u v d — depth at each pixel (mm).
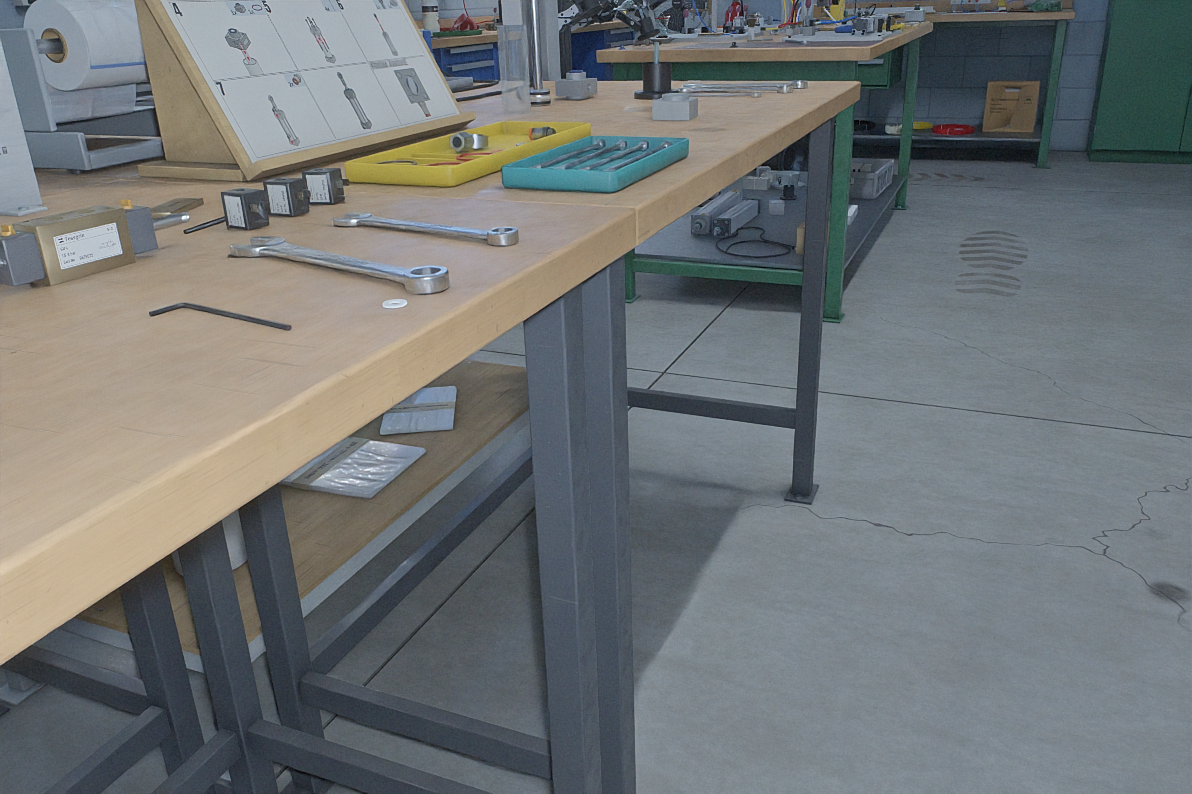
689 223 3917
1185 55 5473
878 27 3450
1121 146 5763
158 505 370
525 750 1163
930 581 1803
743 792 1343
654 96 1625
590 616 937
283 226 782
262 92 1037
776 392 2675
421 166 923
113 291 616
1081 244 4059
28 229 624
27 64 1049
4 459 387
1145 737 1415
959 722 1456
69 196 945
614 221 766
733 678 1567
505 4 2058
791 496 2113
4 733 1503
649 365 2903
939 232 4339
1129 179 5333
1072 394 2594
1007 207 4773
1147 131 5681
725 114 1398
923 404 2570
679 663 1606
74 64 1092
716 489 2164
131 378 468
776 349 2995
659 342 3092
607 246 757
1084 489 2109
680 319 3303
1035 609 1712
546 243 698
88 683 1318
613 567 995
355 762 1149
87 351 508
